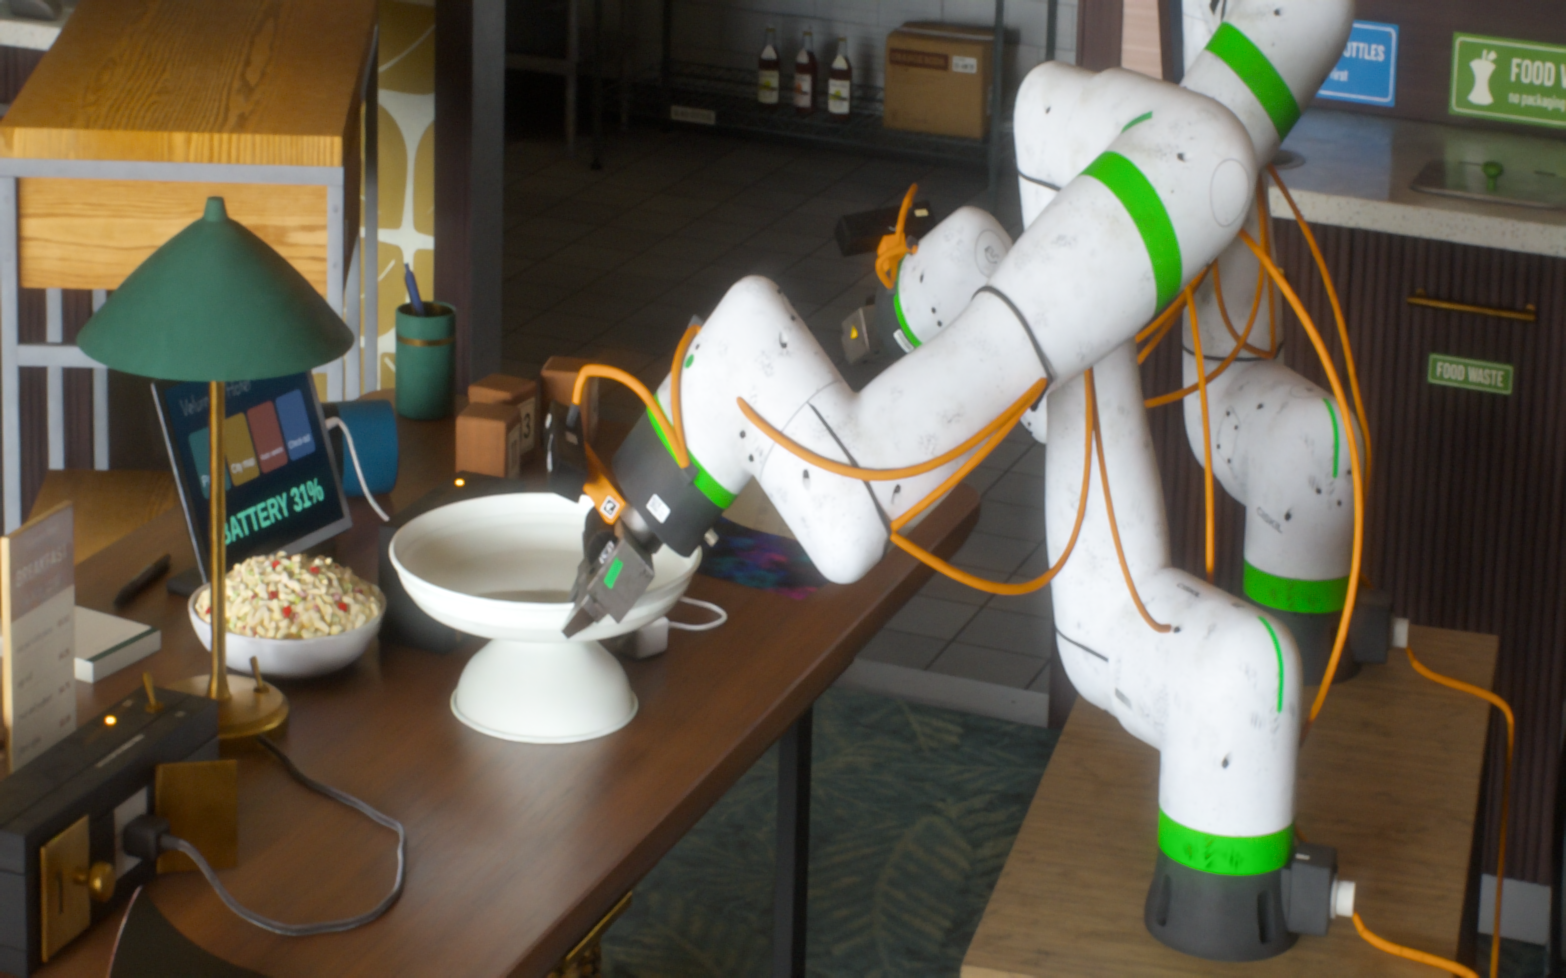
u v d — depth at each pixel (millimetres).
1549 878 5489
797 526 3109
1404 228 5355
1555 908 4497
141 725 2991
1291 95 3963
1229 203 3246
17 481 5133
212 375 3100
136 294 3158
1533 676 5439
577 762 3252
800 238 9475
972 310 3177
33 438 6295
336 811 3125
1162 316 3949
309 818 3108
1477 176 5497
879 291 4059
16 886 2784
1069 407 3478
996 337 3155
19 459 5130
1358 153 5657
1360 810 3774
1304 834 3708
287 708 3289
